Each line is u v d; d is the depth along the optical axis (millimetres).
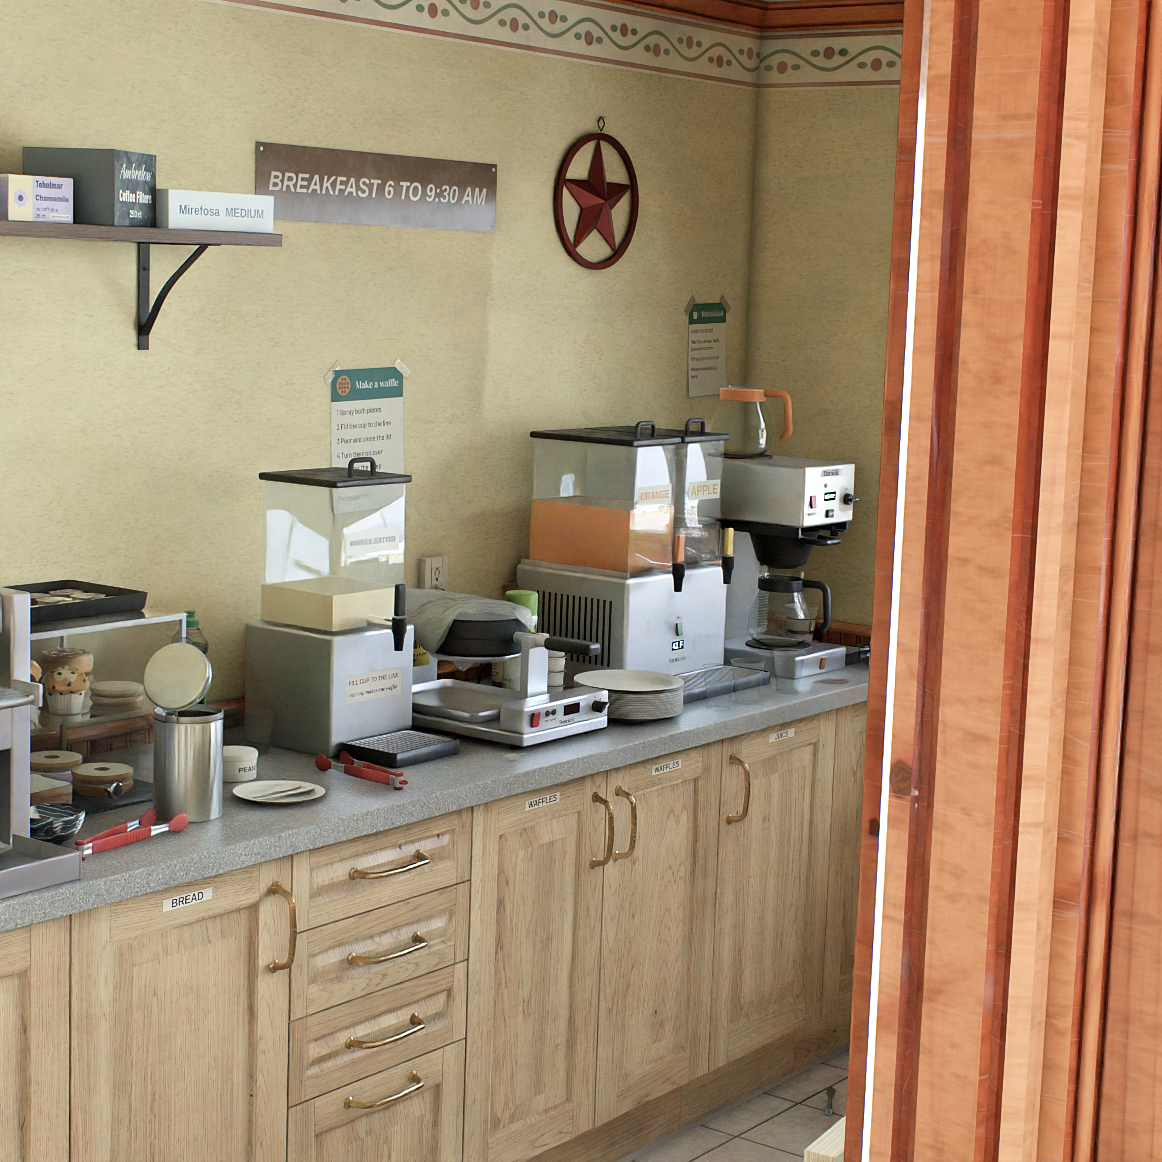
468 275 4573
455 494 4615
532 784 3900
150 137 3847
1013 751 680
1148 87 651
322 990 3572
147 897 3241
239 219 3762
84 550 3827
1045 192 658
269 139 4076
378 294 4359
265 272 4104
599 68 4854
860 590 5321
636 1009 4320
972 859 689
